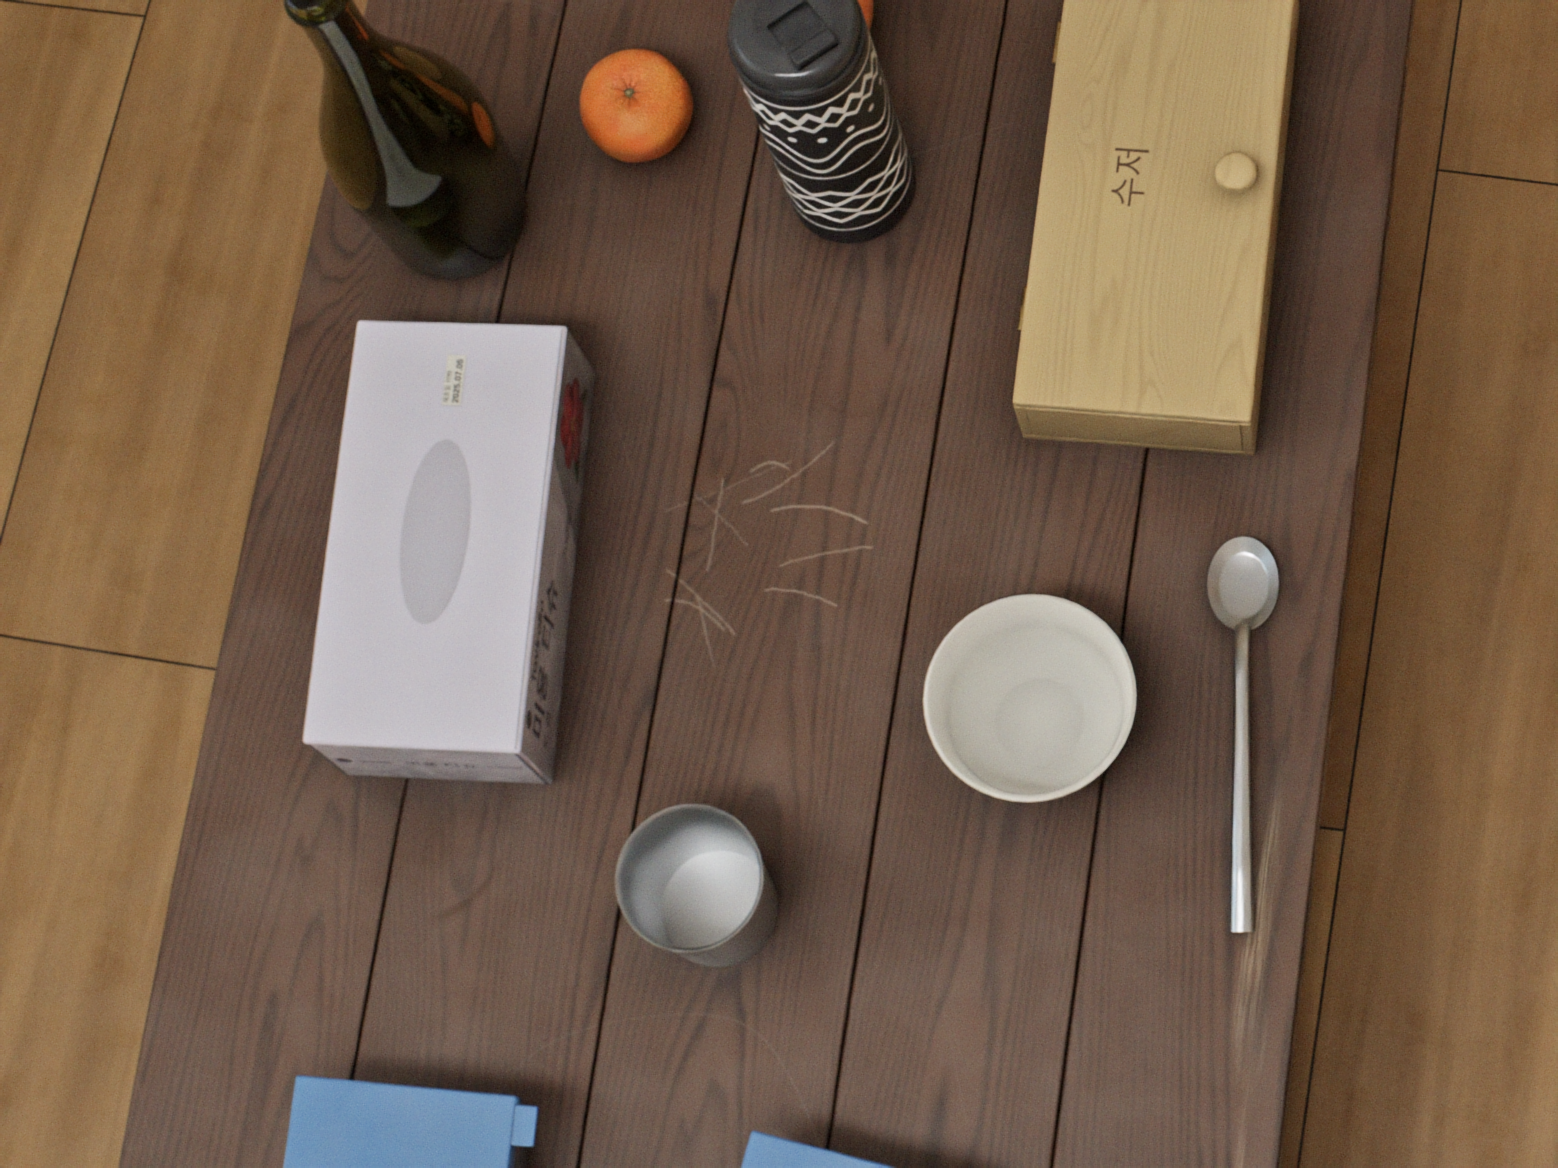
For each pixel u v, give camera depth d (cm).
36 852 206.4
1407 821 209.1
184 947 171.9
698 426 182.5
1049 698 176.9
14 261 220.5
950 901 173.7
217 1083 169.4
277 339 218.9
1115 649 173.0
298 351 183.6
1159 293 179.6
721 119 188.9
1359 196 187.9
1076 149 182.4
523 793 175.2
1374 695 211.9
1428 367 219.6
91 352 218.3
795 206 184.2
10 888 205.5
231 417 216.9
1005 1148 169.3
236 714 176.3
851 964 172.5
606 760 176.0
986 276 185.9
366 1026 170.7
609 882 173.7
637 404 182.9
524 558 172.3
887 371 183.9
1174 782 176.2
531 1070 170.1
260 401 217.3
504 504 173.3
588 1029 171.0
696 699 177.2
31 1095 201.0
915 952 172.8
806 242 186.4
